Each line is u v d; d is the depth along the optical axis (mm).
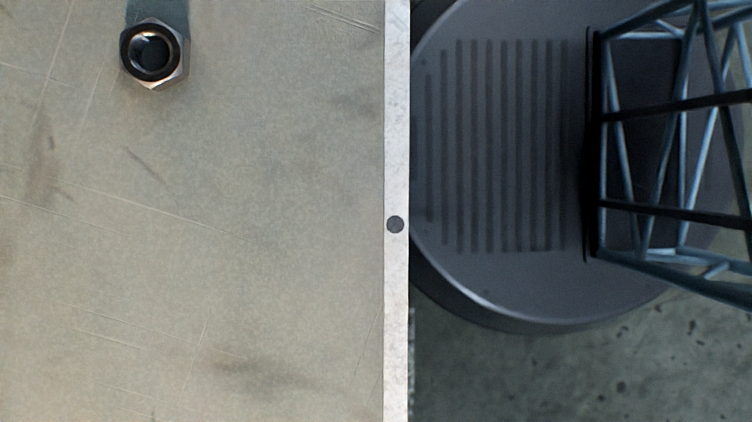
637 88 930
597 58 925
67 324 337
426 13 962
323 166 339
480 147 944
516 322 989
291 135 336
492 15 930
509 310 968
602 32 910
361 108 338
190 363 343
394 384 350
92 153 330
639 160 939
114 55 327
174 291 339
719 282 691
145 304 338
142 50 326
